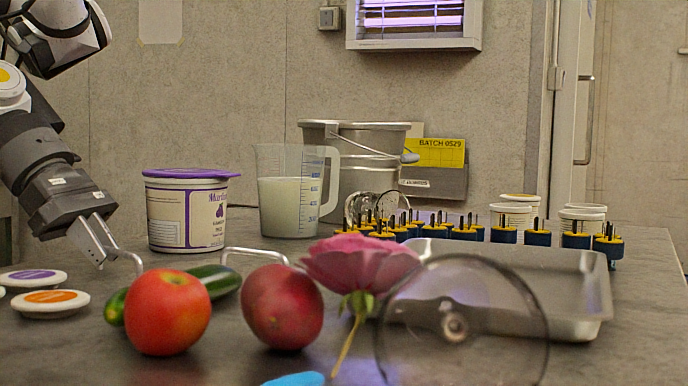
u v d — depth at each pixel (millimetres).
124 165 2987
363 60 2549
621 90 4543
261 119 2725
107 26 1070
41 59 1021
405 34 2422
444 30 2378
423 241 1002
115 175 3010
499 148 2394
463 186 2399
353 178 1308
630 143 4550
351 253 525
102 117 3009
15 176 860
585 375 550
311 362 565
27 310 657
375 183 1320
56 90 3090
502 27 2356
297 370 546
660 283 887
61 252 3159
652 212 4536
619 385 530
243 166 2772
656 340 646
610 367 570
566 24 2619
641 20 4464
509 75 2361
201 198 1001
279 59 2674
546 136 2553
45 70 1052
